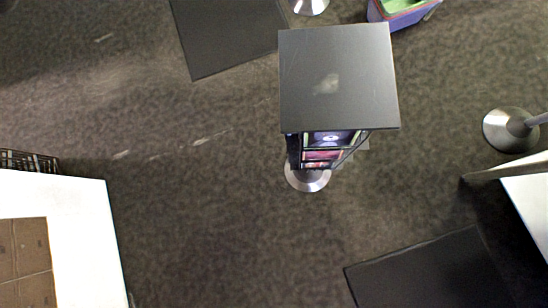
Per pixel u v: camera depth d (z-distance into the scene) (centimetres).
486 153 166.7
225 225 175.9
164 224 180.6
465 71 178.5
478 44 181.3
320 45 49.9
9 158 161.4
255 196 177.5
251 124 188.0
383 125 45.6
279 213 173.6
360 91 47.3
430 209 163.8
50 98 211.3
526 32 179.2
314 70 49.0
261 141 184.7
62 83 212.9
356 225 166.8
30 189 135.9
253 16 204.9
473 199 162.2
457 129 171.6
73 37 220.8
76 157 198.3
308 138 59.3
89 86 209.6
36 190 138.7
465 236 158.1
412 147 172.5
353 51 48.9
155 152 192.0
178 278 172.4
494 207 160.1
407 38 187.9
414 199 166.0
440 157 169.3
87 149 198.6
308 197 173.5
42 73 216.9
